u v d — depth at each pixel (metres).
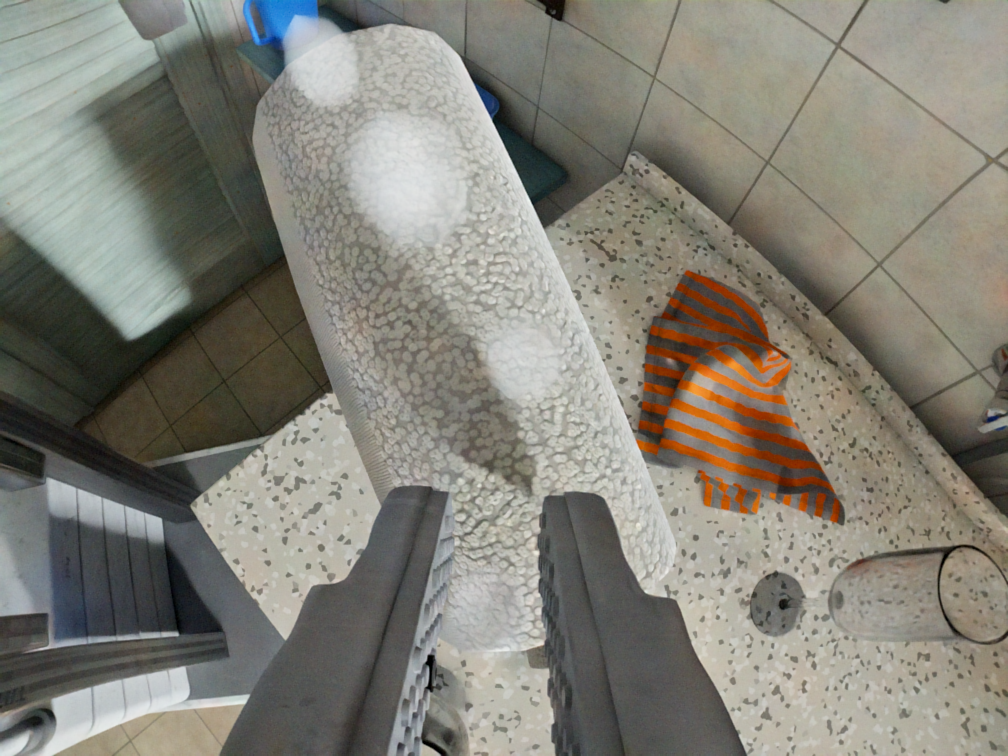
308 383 1.417
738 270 0.546
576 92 0.617
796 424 0.483
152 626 0.855
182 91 0.906
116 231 1.040
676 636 0.054
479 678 0.386
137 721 1.040
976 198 0.327
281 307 1.497
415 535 0.077
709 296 0.521
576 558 0.072
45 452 0.558
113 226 1.019
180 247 1.234
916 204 0.373
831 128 0.396
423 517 0.083
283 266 1.549
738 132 0.482
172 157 1.019
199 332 1.452
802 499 0.454
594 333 0.505
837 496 0.457
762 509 0.450
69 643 0.613
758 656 0.399
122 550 0.837
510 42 0.635
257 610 0.989
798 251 0.519
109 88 0.787
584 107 0.625
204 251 1.311
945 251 0.374
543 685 0.387
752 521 0.445
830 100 0.379
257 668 0.943
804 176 0.454
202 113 0.985
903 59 0.310
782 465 0.459
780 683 0.390
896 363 0.491
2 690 0.410
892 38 0.306
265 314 1.486
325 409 0.461
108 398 1.355
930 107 0.315
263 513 0.423
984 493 0.471
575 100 0.628
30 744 0.522
